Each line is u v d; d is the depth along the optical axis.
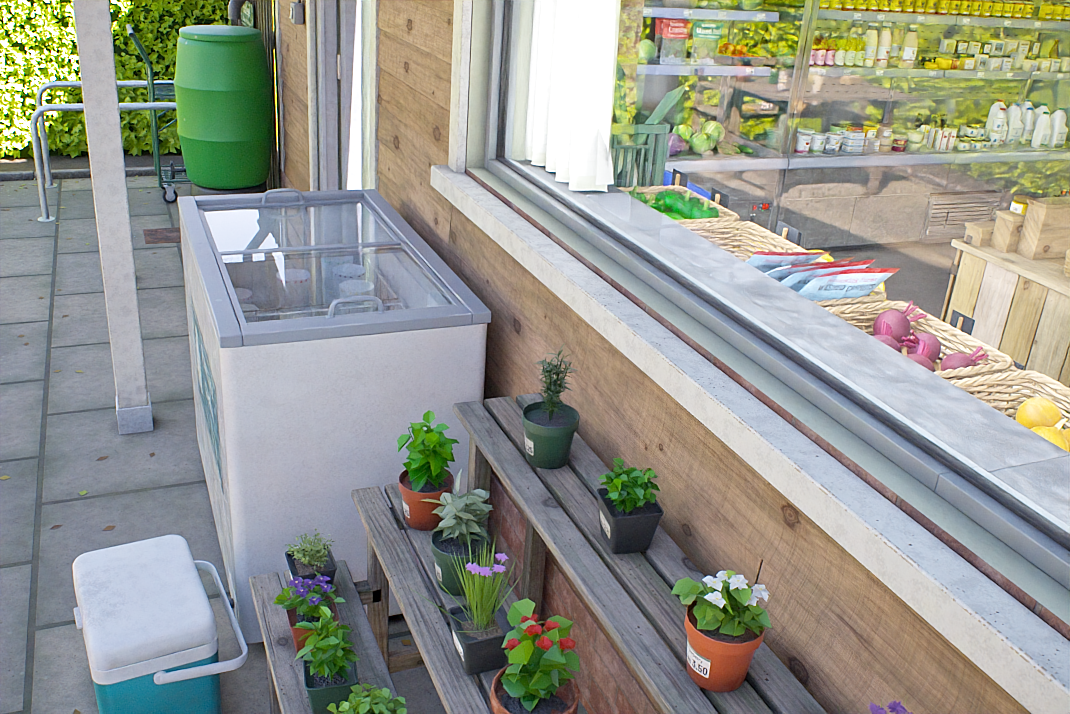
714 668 1.370
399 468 2.402
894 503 1.268
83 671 2.371
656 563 1.668
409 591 1.833
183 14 6.562
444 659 1.674
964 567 1.144
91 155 3.009
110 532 2.887
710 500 1.648
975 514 1.209
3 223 5.361
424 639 1.716
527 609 1.468
